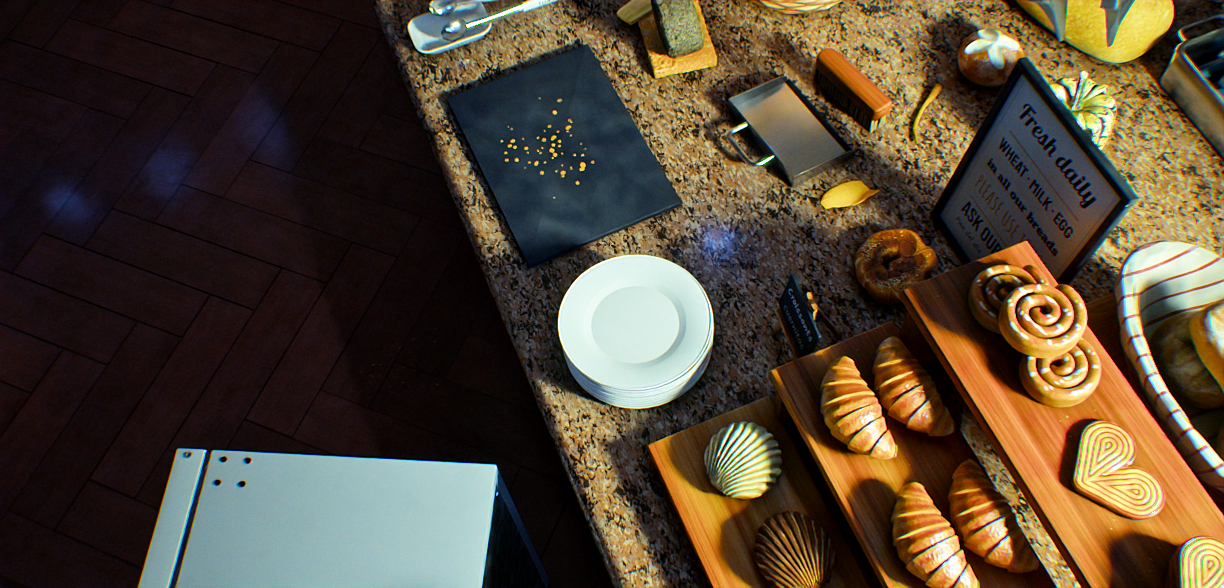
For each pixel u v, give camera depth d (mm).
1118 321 1375
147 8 3195
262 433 2533
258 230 2801
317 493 1545
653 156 1688
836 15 1809
